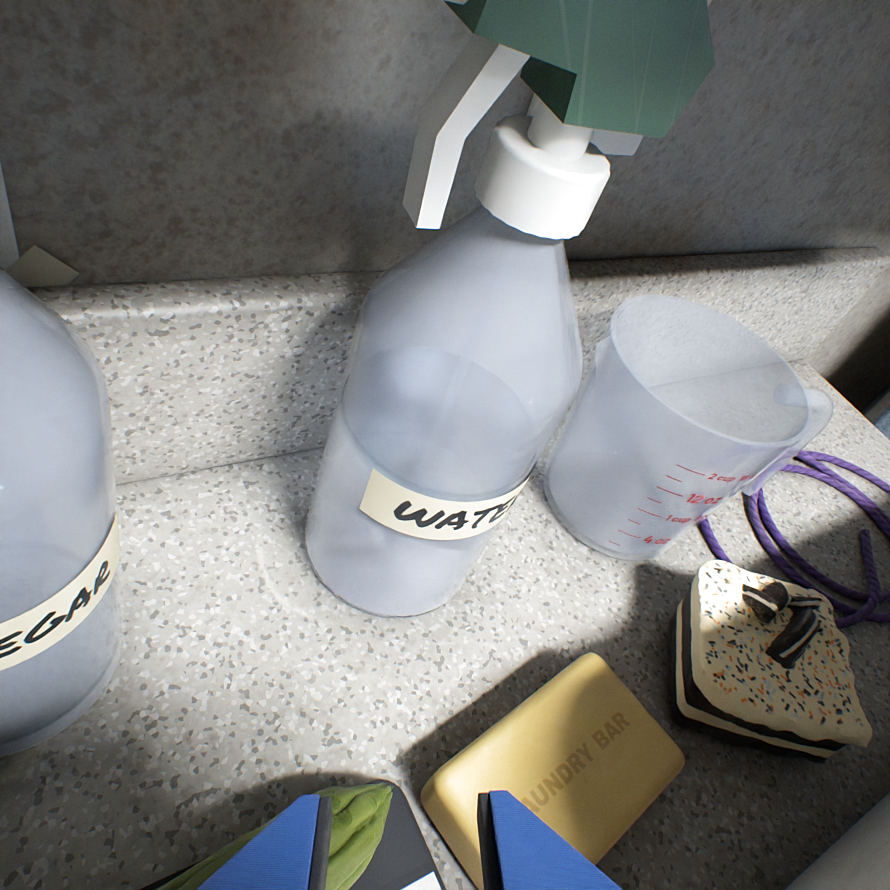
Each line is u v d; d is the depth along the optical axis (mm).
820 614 332
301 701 277
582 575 361
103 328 250
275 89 236
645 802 262
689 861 279
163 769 247
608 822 251
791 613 330
